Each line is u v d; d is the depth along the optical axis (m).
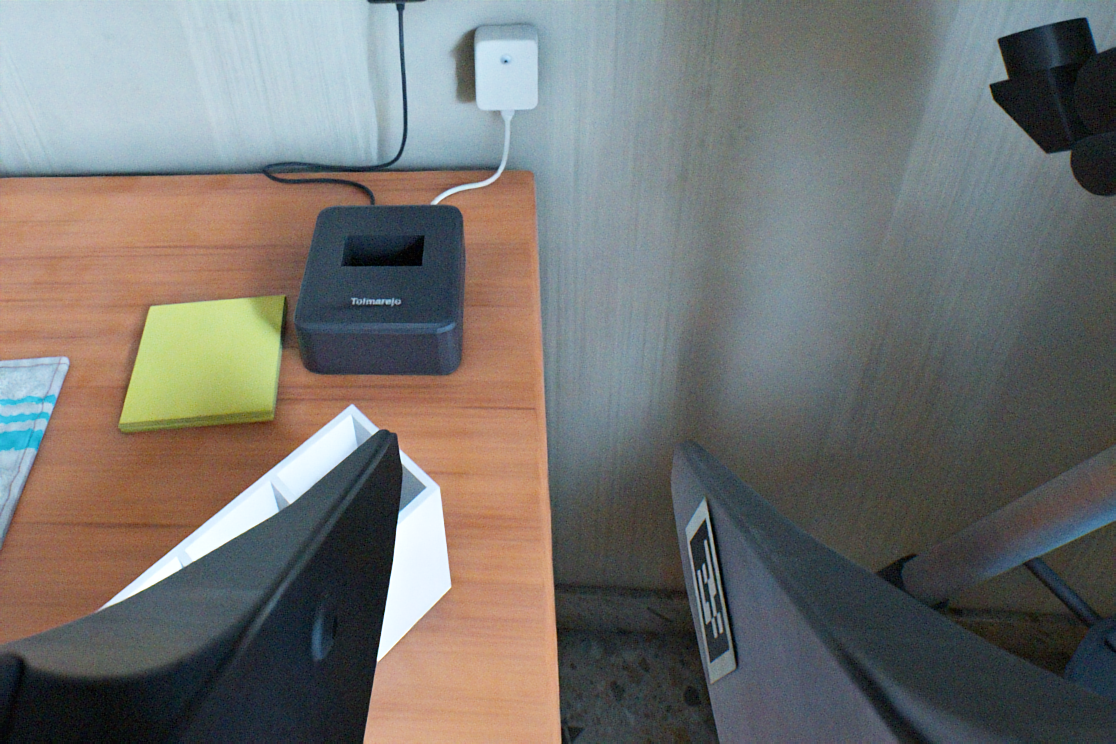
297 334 0.565
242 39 0.691
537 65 0.686
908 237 0.760
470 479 0.520
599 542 1.073
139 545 0.507
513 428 0.543
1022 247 0.757
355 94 0.714
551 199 0.765
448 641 0.456
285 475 0.439
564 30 0.666
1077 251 0.755
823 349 0.848
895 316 0.816
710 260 0.793
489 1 0.656
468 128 0.726
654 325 0.847
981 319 0.809
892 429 0.908
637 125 0.712
